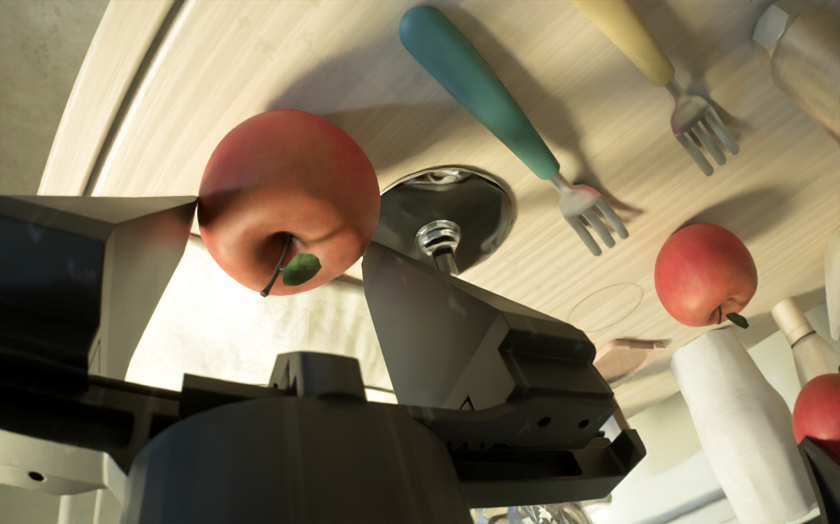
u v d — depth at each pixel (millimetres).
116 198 93
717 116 201
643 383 469
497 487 94
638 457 108
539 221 238
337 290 241
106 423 70
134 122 152
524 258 259
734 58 181
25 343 62
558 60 170
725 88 193
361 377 70
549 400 93
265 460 52
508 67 169
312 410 60
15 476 68
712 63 181
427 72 165
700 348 400
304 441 56
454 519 58
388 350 141
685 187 241
